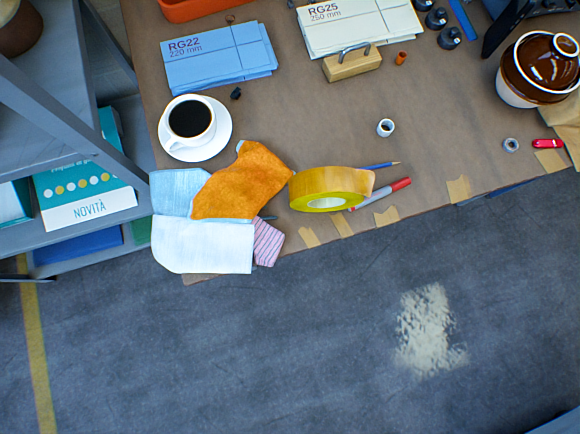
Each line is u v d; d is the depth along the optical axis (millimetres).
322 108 626
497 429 1246
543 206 1458
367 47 594
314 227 571
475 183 590
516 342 1322
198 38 639
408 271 1391
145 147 965
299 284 1379
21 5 531
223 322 1344
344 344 1323
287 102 629
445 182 590
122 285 1379
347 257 1406
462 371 1297
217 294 1370
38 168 538
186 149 596
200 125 560
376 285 1378
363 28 644
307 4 684
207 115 564
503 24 587
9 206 920
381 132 601
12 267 1397
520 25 674
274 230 555
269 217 565
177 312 1353
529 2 508
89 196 915
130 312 1353
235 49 633
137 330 1337
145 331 1336
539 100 559
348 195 474
